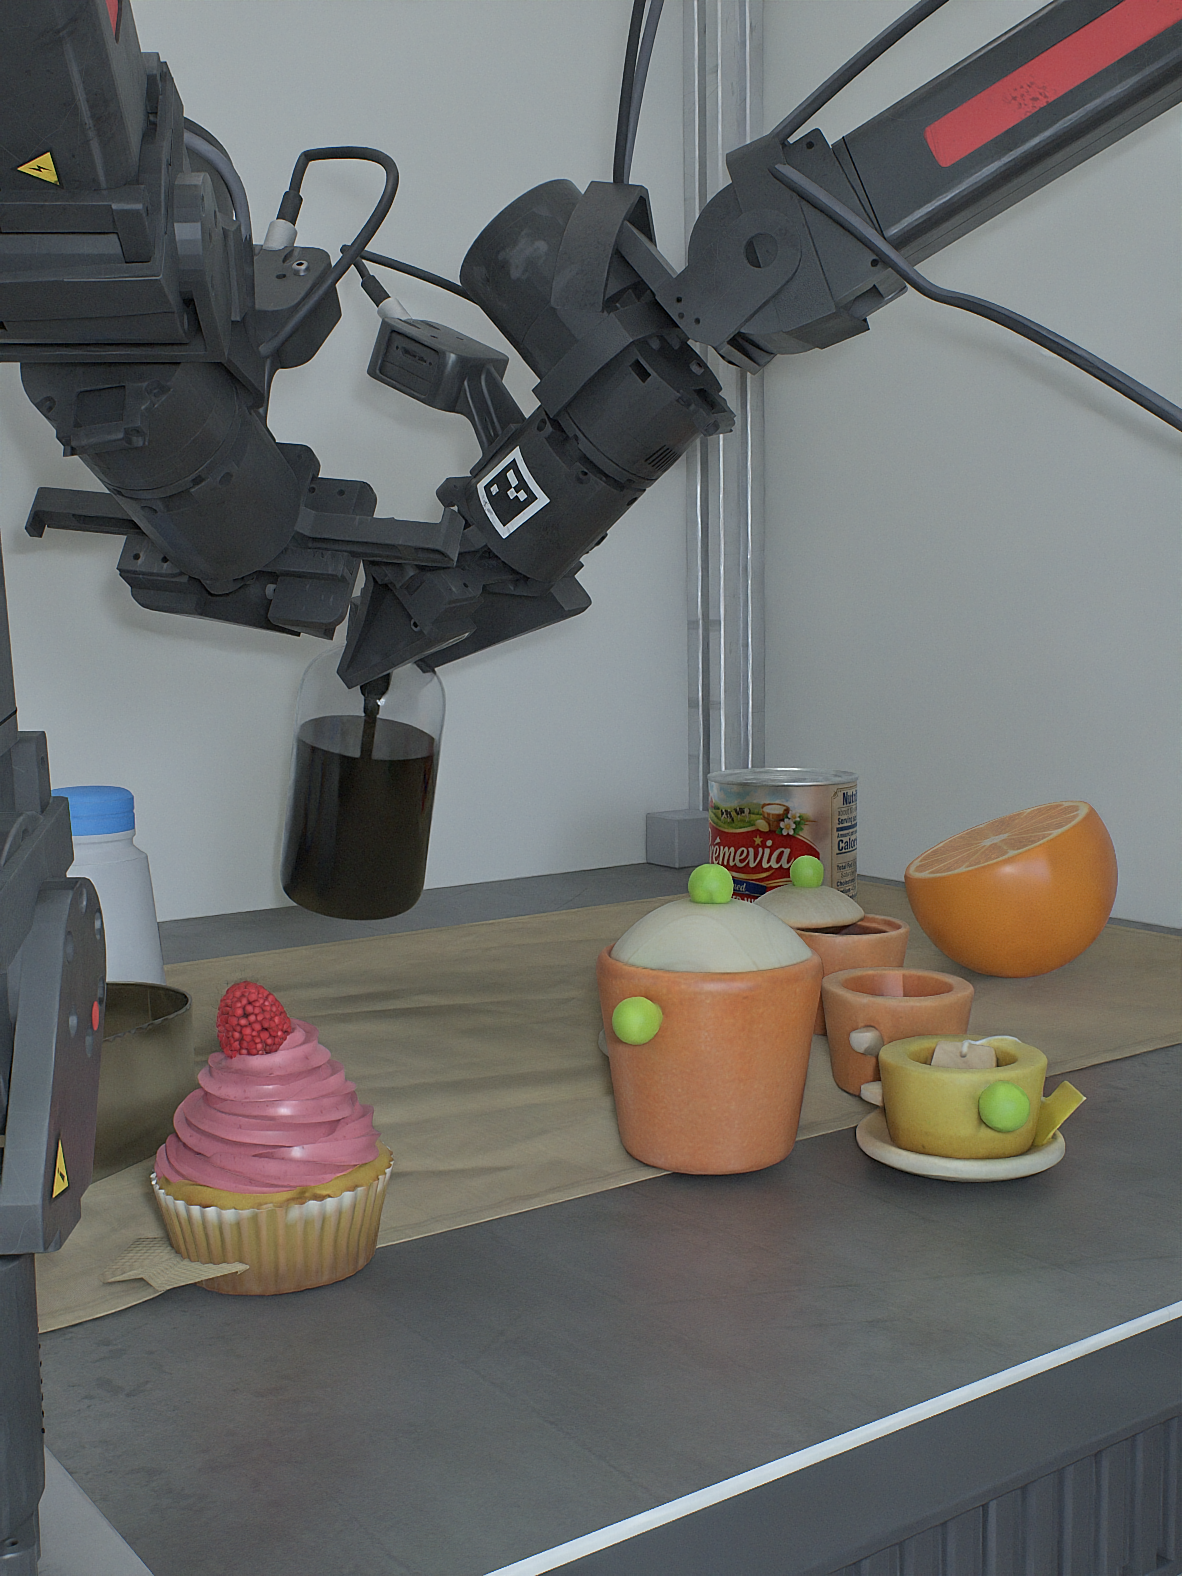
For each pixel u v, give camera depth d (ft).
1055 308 3.267
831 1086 2.146
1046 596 3.335
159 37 3.202
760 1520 1.160
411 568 2.234
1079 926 2.608
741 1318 1.463
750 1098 1.778
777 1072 1.788
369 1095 2.133
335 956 2.981
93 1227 1.690
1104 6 2.045
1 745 1.045
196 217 1.592
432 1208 1.731
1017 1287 1.521
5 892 0.956
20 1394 1.002
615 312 2.224
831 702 3.845
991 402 3.410
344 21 3.414
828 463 3.797
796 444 3.875
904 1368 1.364
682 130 3.913
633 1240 1.645
